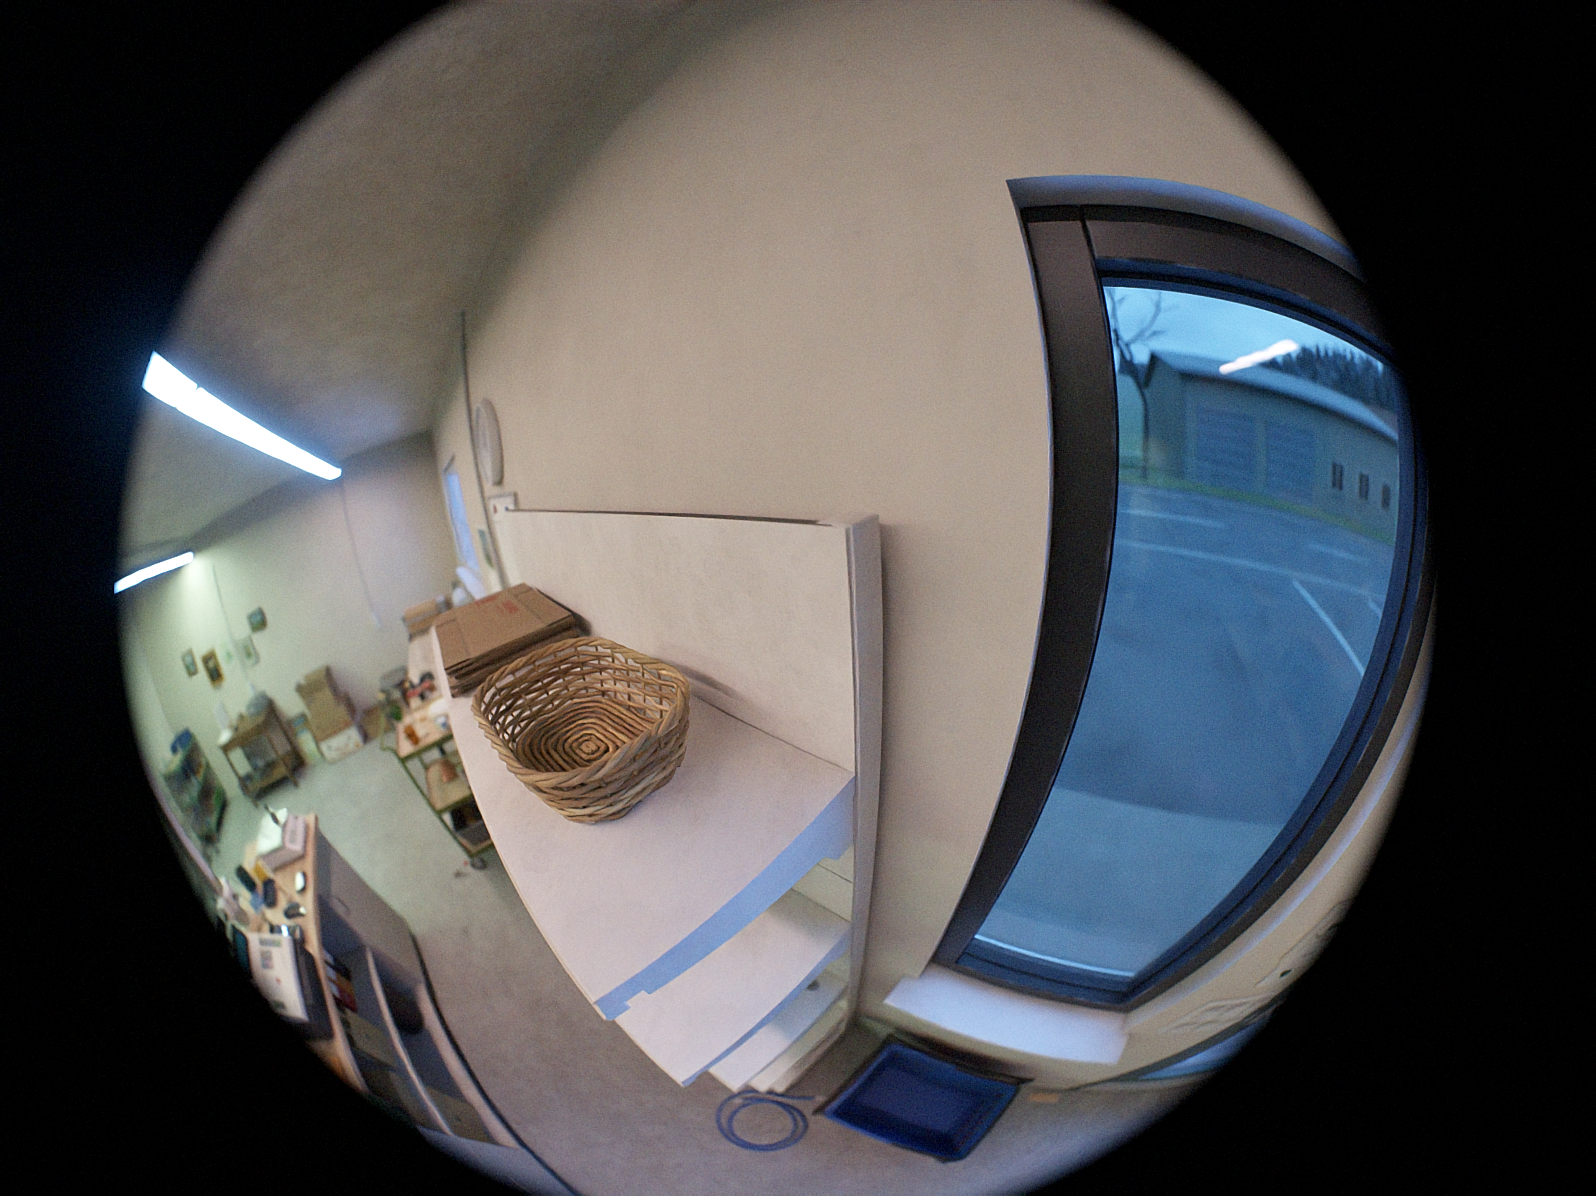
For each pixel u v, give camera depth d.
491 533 1.427
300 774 1.806
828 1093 0.622
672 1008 0.331
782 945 0.432
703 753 0.389
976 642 0.300
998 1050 0.446
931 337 0.245
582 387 0.579
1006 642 0.282
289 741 1.847
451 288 0.899
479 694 0.371
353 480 2.512
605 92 0.315
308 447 1.221
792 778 0.347
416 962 0.793
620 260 0.426
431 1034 0.448
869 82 0.160
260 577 1.694
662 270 0.385
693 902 0.232
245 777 1.158
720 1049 0.273
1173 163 0.064
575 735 0.414
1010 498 0.250
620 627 0.577
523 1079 0.482
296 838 0.559
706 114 0.257
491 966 1.027
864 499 0.328
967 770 0.338
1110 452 0.223
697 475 0.456
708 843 0.284
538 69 0.205
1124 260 0.157
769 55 0.179
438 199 0.441
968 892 0.438
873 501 0.324
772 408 0.358
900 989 0.510
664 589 0.453
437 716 1.623
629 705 0.462
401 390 1.629
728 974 0.389
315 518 2.214
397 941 0.786
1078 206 0.160
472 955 1.047
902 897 0.466
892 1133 0.304
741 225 0.301
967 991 0.464
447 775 1.659
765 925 0.467
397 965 0.642
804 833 0.292
